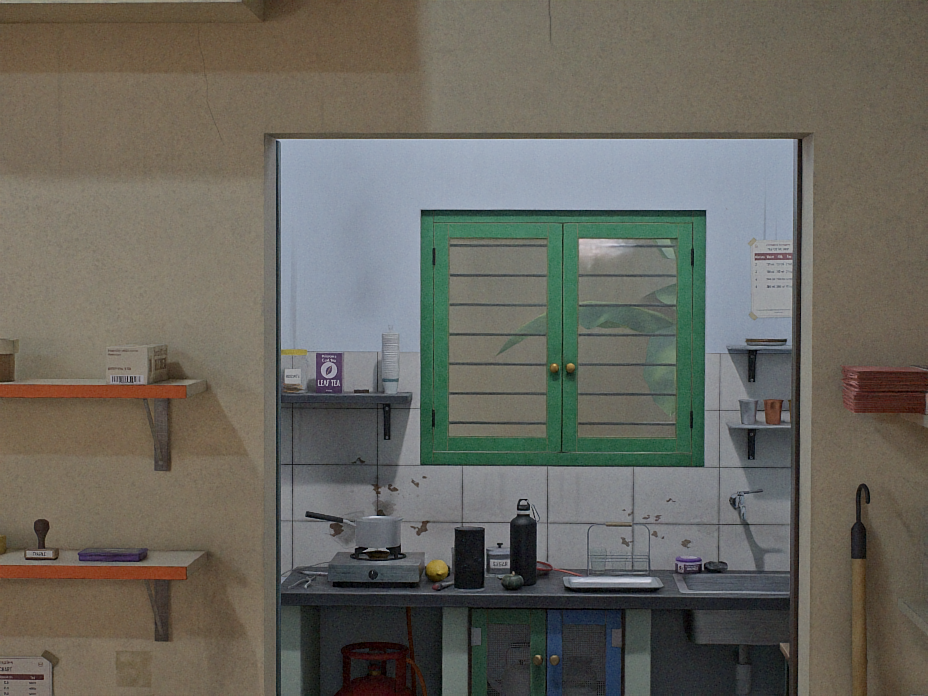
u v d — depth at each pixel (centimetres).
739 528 681.9
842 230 335.1
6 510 342.8
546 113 336.7
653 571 678.3
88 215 340.6
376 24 337.5
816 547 337.0
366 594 626.0
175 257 340.2
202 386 336.0
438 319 687.1
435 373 687.7
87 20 335.8
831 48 334.3
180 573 321.7
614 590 632.8
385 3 337.3
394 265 684.2
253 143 339.0
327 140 683.8
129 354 321.6
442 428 688.2
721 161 678.2
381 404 685.9
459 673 630.7
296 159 684.5
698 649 683.8
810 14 334.2
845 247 335.2
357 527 652.3
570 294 684.9
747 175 678.0
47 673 343.0
